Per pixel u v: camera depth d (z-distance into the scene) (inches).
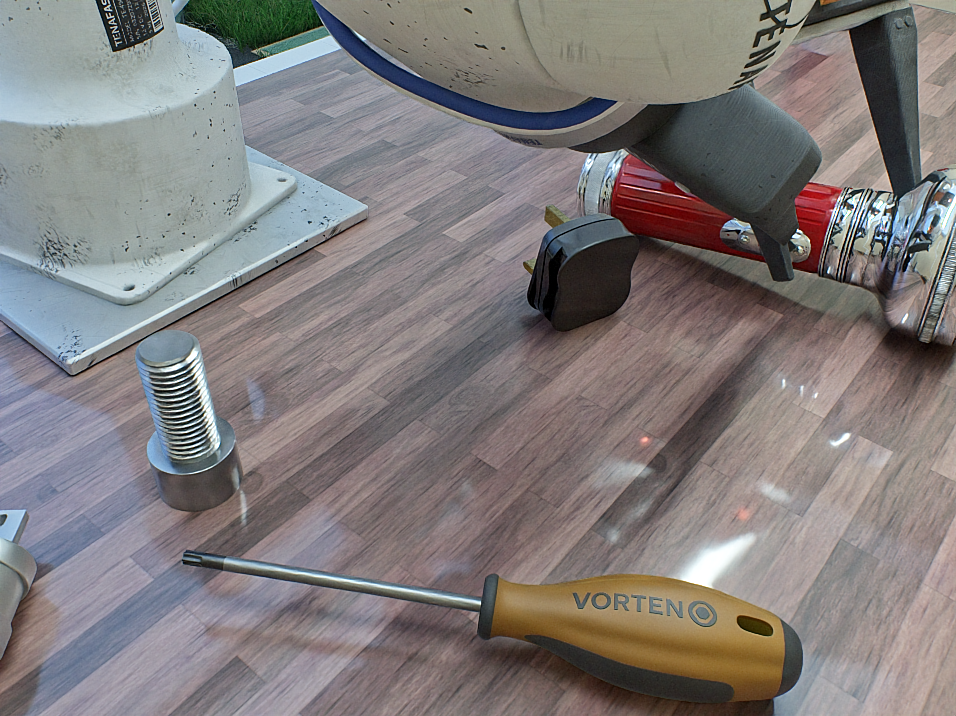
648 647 9.40
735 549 11.80
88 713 9.72
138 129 14.04
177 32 16.71
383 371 14.32
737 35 6.17
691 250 17.56
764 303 16.24
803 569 11.60
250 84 22.90
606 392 14.14
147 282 15.07
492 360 14.65
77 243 14.99
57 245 15.05
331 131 21.01
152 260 15.52
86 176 14.19
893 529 12.19
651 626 9.43
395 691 10.03
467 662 10.35
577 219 14.70
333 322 15.27
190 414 11.11
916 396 14.38
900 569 11.67
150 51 14.47
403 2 6.91
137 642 10.39
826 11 14.47
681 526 12.06
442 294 16.05
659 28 6.04
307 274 16.37
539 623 9.75
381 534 11.74
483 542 11.71
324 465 12.66
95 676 10.05
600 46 6.29
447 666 10.30
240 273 15.78
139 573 11.13
